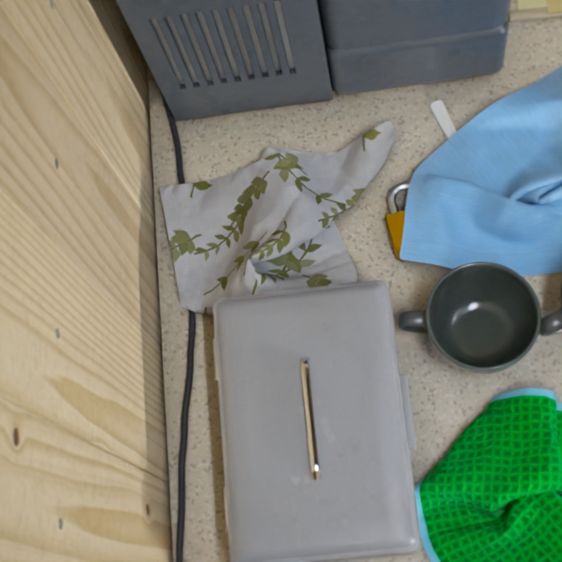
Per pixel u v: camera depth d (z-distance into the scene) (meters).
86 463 0.766
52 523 0.677
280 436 0.925
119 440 0.864
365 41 0.994
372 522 0.893
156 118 1.130
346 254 1.053
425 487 0.953
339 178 1.075
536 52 1.096
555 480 0.923
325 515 0.900
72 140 0.832
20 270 0.675
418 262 1.044
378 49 1.014
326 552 0.893
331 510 0.900
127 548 0.848
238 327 0.961
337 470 0.910
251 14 0.934
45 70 0.787
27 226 0.699
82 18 0.910
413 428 0.932
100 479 0.796
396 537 0.887
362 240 1.058
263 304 0.964
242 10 0.927
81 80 0.882
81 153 0.854
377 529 0.891
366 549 0.890
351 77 1.058
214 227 1.081
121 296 0.929
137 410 0.936
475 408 0.993
